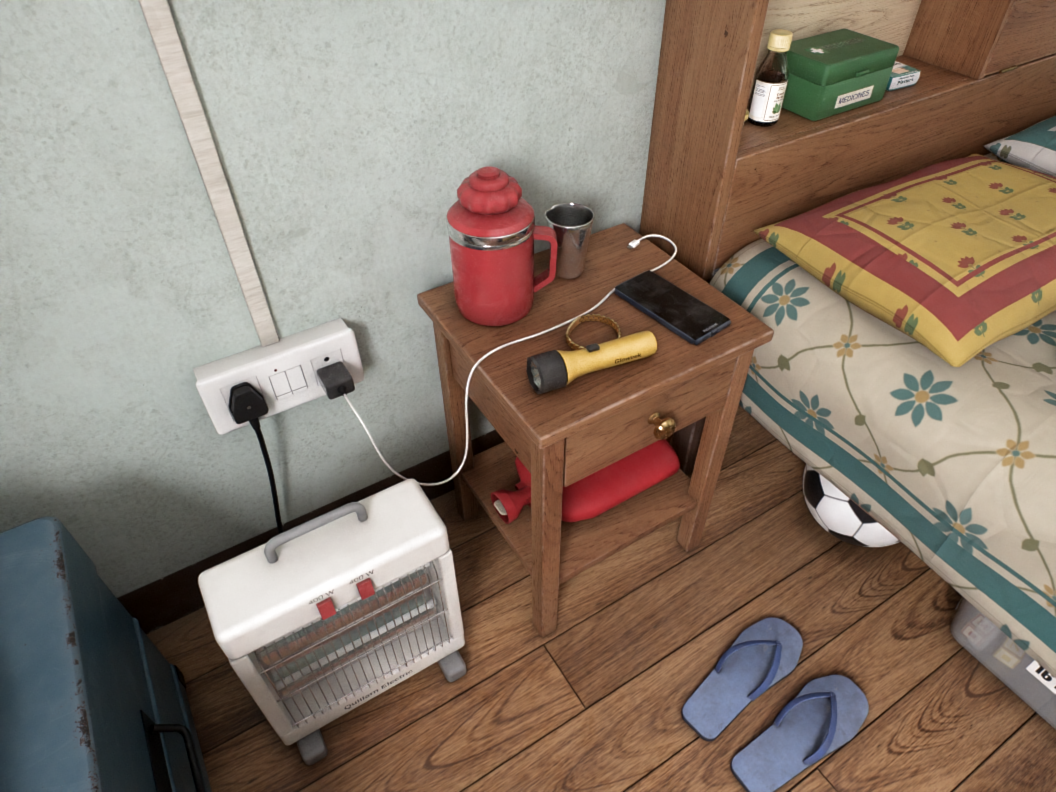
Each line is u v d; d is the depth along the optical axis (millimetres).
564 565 1111
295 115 813
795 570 1270
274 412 997
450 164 962
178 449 1001
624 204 1187
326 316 1001
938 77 1240
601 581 1255
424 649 1085
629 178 1158
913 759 1036
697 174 1061
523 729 1070
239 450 1060
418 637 1100
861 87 1114
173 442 989
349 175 893
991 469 819
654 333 943
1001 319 879
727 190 1040
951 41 1244
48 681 663
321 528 908
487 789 1010
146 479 1002
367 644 1070
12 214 722
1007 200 1047
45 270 769
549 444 819
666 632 1183
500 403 946
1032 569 806
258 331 945
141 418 940
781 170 1081
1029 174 1108
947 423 858
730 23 904
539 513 945
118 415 919
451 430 1179
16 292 767
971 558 876
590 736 1062
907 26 1284
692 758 1039
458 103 914
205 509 1094
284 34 757
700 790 1007
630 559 1287
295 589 844
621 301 996
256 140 807
